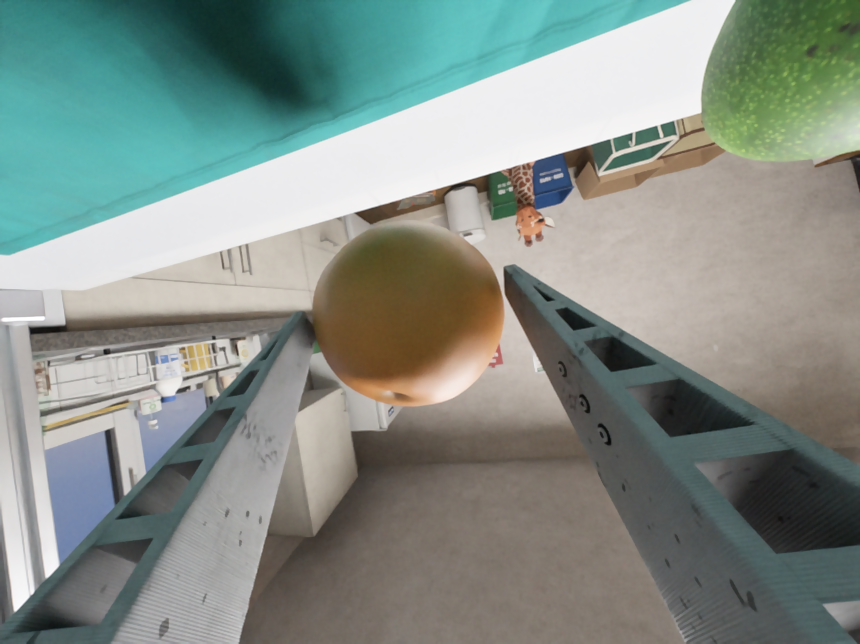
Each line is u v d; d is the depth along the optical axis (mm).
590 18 92
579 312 67
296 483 1680
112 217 159
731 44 76
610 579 1362
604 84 125
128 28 72
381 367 82
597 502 1856
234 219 191
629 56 111
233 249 1177
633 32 101
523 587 1398
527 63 106
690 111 164
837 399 1957
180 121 103
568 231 2378
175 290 926
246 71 89
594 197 2265
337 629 1358
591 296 2340
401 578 1564
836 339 1955
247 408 66
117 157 115
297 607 1504
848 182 1929
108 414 1227
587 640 1144
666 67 121
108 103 91
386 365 81
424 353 80
